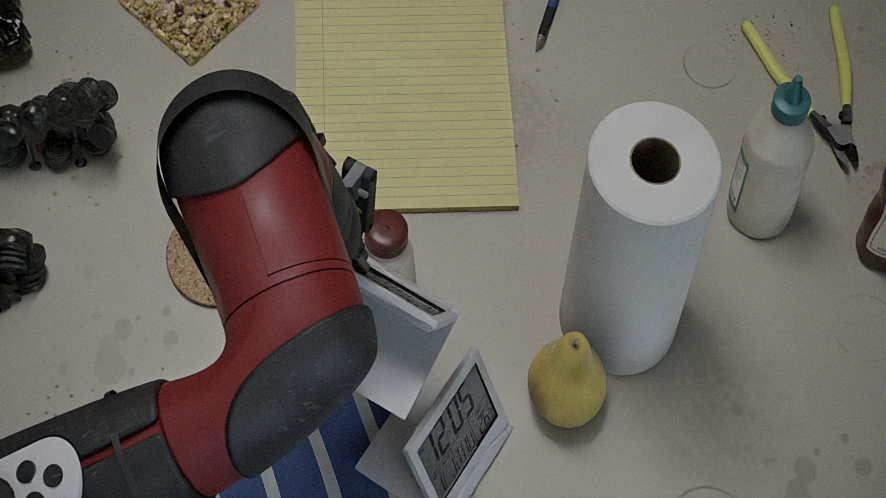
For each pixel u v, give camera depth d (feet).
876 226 4.908
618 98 5.320
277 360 3.100
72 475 3.134
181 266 4.933
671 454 4.734
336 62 5.307
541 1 5.494
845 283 5.029
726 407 4.813
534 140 5.228
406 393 4.367
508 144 5.185
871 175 5.221
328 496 4.623
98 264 4.947
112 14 5.391
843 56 5.380
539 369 4.611
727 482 4.700
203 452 3.130
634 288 4.457
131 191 5.073
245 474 3.189
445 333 4.424
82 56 5.306
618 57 5.398
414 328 4.426
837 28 5.442
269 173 3.193
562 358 4.520
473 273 4.989
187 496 3.167
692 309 4.963
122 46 5.332
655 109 4.375
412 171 5.122
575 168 5.185
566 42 5.418
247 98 3.213
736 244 5.078
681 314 4.953
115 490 3.132
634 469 4.707
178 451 3.126
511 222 5.080
